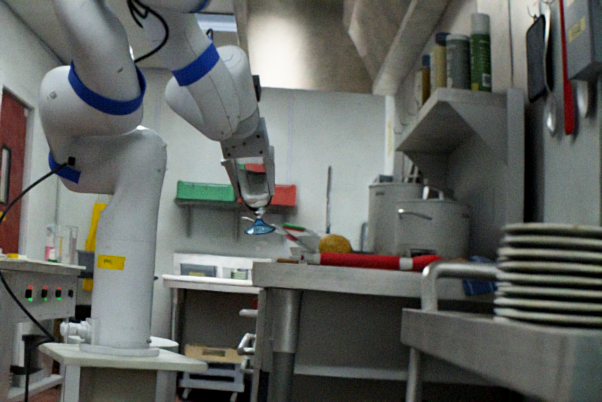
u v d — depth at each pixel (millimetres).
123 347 1341
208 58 1363
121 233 1344
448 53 2357
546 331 591
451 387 2199
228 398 7574
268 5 5386
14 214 7116
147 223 1352
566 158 1858
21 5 6446
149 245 1357
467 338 873
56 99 1307
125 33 1238
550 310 831
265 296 1761
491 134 2191
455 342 934
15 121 6992
